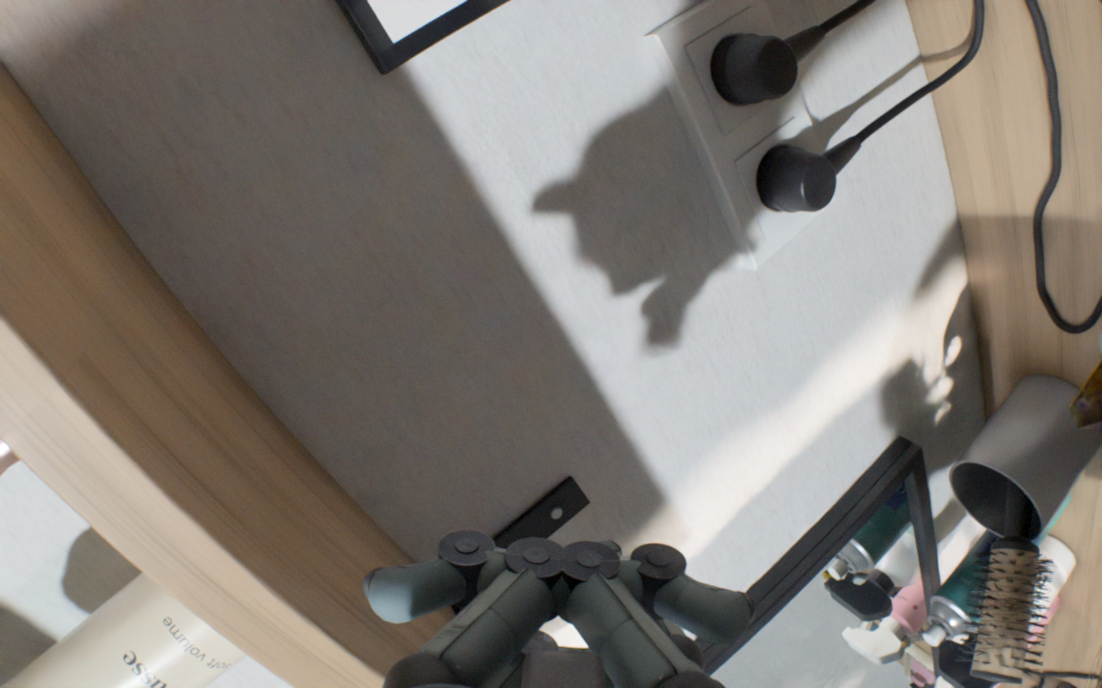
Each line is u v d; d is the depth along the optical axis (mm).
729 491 447
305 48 256
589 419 375
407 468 332
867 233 442
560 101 315
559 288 343
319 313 291
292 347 290
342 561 225
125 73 225
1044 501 437
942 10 379
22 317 115
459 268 316
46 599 259
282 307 283
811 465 483
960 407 577
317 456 309
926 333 511
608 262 352
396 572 165
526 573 167
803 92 382
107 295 175
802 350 441
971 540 690
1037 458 448
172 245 253
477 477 352
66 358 125
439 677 132
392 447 325
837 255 433
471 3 270
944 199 478
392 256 300
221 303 270
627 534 414
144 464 132
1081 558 579
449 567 170
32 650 261
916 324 501
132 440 133
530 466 366
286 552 180
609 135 332
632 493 406
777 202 363
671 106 343
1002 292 492
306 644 160
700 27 325
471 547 177
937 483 597
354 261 292
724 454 434
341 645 166
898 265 469
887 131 426
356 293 297
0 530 243
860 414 495
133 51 224
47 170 183
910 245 470
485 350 334
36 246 143
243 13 240
